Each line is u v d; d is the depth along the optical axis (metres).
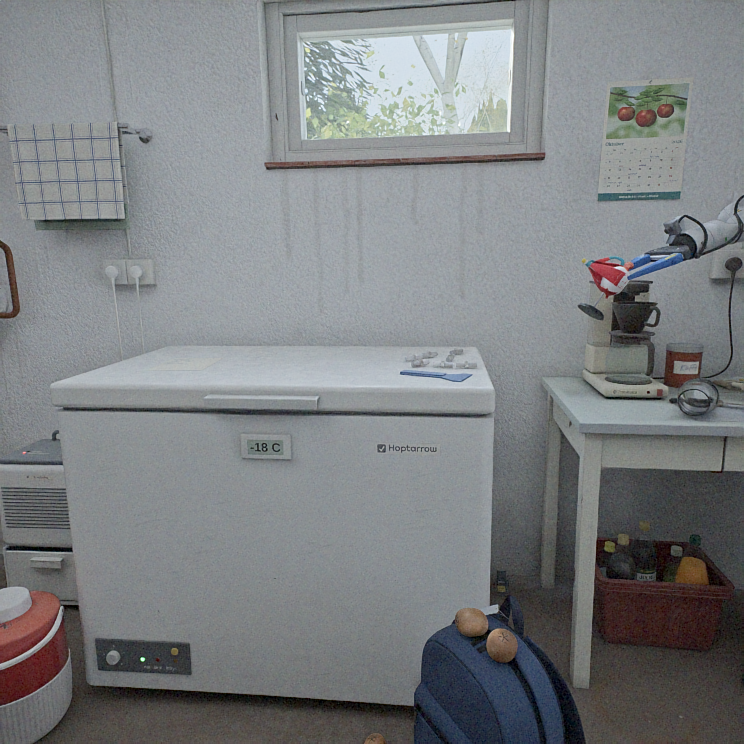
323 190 1.927
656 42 1.738
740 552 2.007
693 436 1.419
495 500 2.070
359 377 1.405
